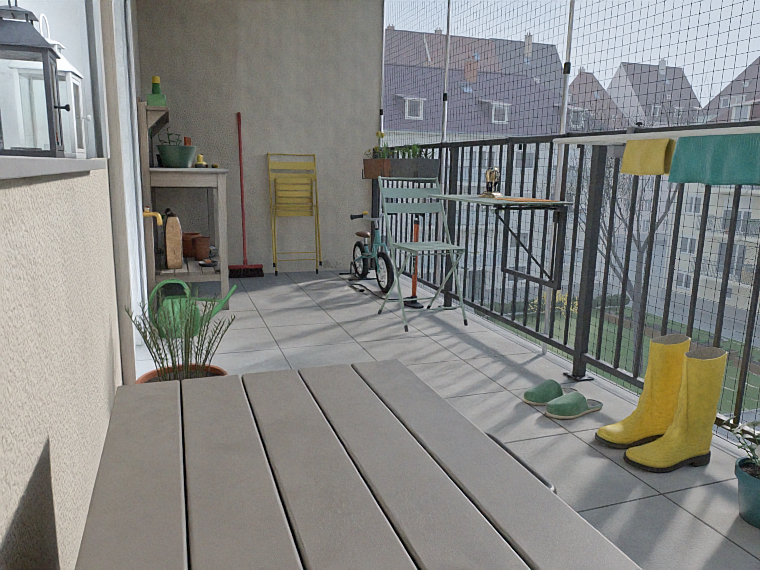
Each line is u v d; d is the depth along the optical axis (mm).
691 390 1741
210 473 629
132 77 2619
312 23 4567
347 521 549
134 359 1867
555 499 593
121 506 566
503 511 571
